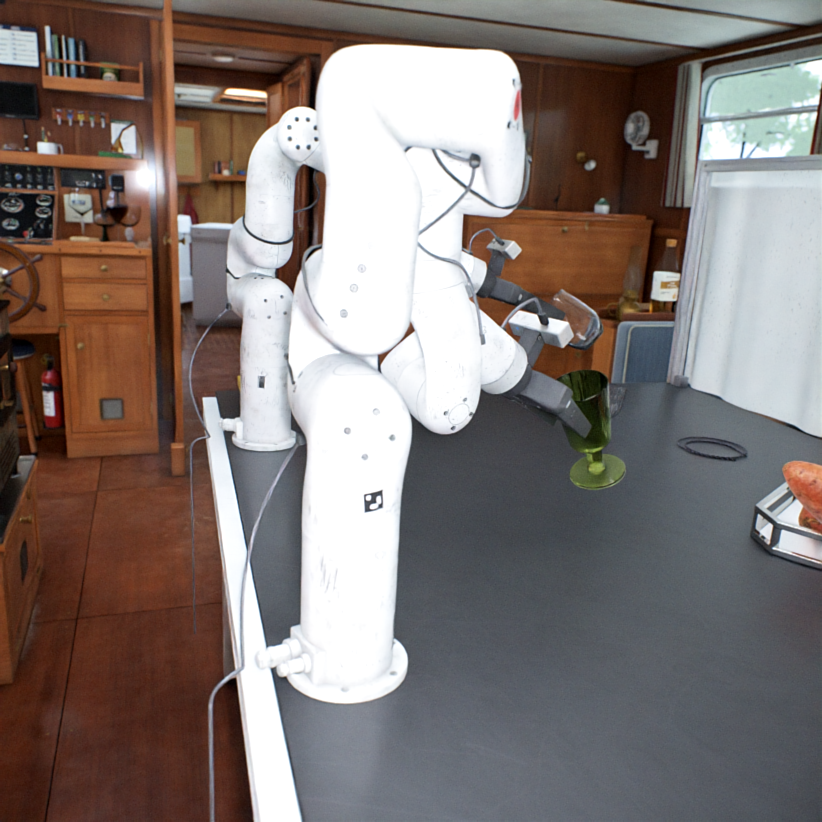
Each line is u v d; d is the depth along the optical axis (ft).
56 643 7.040
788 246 5.953
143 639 7.171
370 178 2.115
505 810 2.063
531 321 3.429
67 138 12.230
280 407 4.774
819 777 2.249
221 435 5.039
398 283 2.219
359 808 2.043
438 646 2.794
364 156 2.109
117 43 12.100
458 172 2.534
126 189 12.286
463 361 2.830
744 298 6.421
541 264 13.820
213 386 16.241
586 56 14.128
